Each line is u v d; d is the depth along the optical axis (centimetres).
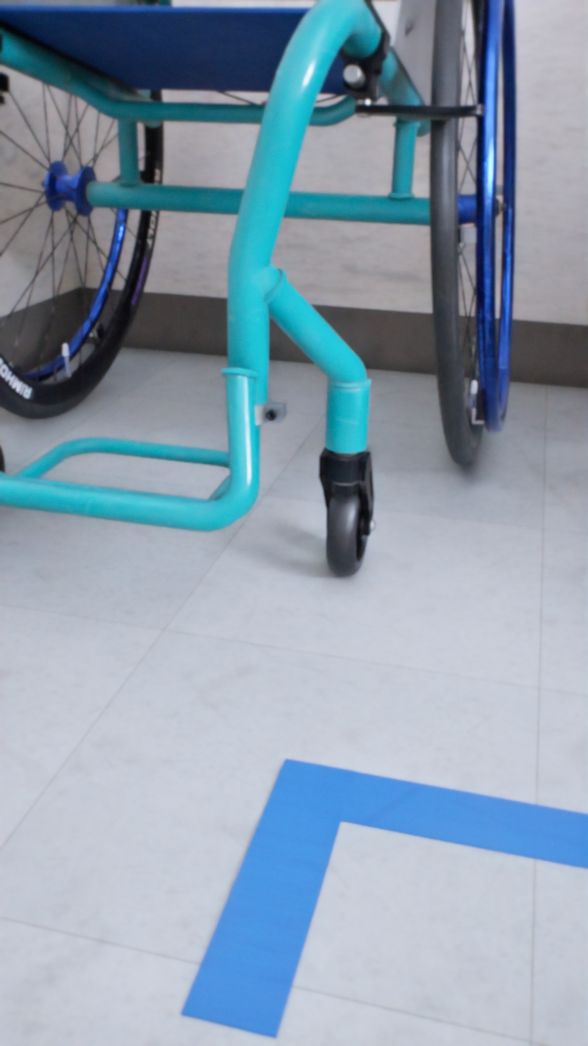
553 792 60.6
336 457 78.2
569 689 71.4
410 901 52.0
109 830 56.4
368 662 74.1
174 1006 45.6
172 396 138.6
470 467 114.6
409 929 50.2
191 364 155.5
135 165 115.1
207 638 76.8
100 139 151.6
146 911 50.9
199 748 63.7
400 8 80.0
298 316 71.0
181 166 150.2
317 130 143.0
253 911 50.9
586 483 110.7
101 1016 45.0
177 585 85.0
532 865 54.7
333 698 69.5
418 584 86.3
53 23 84.6
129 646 75.3
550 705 69.4
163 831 56.5
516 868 54.4
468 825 57.5
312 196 111.0
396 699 69.6
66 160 152.6
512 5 109.3
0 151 133.9
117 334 140.9
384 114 79.0
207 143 147.8
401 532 96.7
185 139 148.3
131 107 96.5
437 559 91.2
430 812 58.4
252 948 48.7
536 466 115.5
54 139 148.1
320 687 70.8
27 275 145.2
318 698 69.4
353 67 72.9
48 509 72.9
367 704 68.9
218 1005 45.6
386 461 115.8
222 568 88.3
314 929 50.1
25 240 143.4
